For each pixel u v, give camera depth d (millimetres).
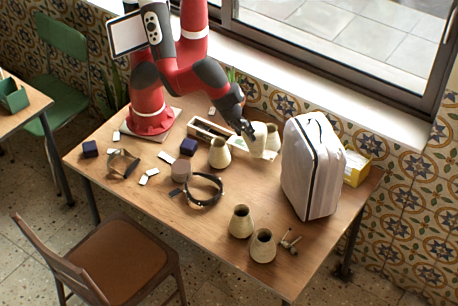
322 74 2440
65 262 1961
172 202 2239
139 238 2470
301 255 2072
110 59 3124
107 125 2525
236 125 2013
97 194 3224
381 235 2661
